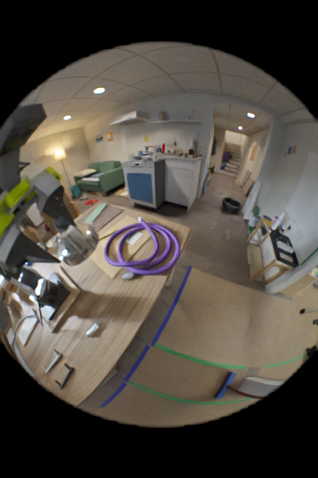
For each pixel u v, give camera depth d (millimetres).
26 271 154
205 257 1246
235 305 817
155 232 494
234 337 599
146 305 281
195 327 727
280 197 976
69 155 2126
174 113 1239
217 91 620
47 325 169
